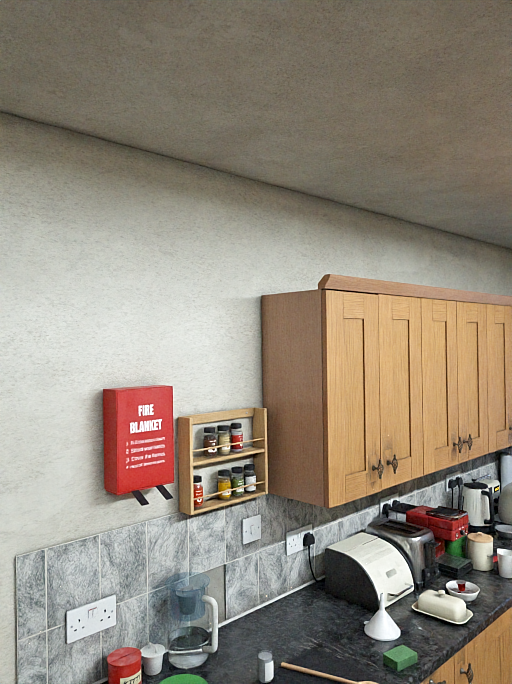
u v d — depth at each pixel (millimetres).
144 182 1686
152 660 1575
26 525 1426
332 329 1819
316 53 1132
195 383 1810
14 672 1401
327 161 1805
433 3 971
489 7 985
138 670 1508
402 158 1786
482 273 3306
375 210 2482
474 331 2554
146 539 1665
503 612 1980
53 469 1478
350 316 1888
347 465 1876
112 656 1523
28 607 1419
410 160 1807
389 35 1070
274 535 2043
